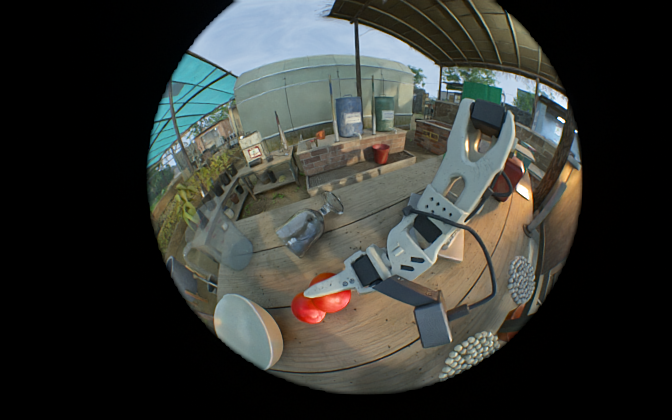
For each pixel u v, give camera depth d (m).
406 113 3.721
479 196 0.075
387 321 0.105
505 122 0.050
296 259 0.195
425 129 2.415
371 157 1.930
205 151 3.121
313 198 0.347
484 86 1.432
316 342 0.066
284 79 1.810
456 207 0.087
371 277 0.097
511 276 0.059
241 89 1.384
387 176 0.424
